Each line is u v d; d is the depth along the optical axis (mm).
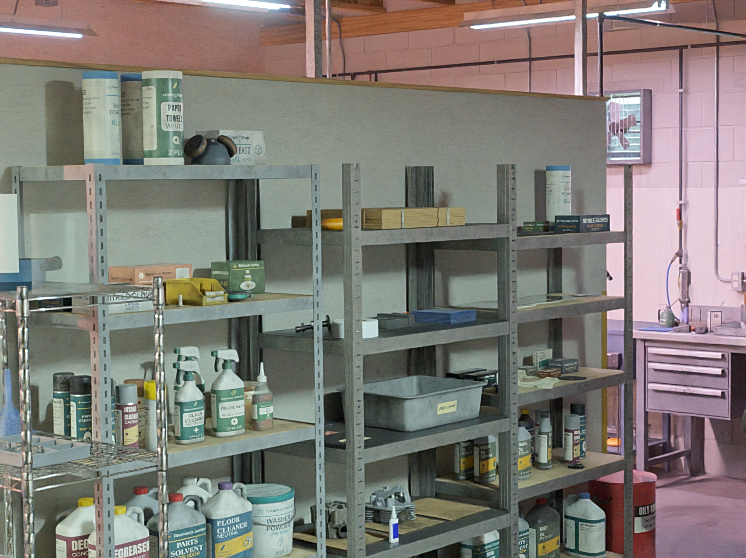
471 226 5119
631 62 8633
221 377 4495
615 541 6348
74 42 9445
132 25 9795
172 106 4265
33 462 3587
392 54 9883
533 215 6263
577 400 6574
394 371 5611
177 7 10085
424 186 5667
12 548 4270
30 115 4318
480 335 5182
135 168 4097
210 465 4911
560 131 6393
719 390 7661
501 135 6070
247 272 4748
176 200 4755
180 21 10110
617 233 6004
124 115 4388
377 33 9911
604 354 6725
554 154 6365
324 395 5320
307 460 5265
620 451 8177
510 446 5341
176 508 4353
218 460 4938
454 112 5828
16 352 4312
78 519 4289
